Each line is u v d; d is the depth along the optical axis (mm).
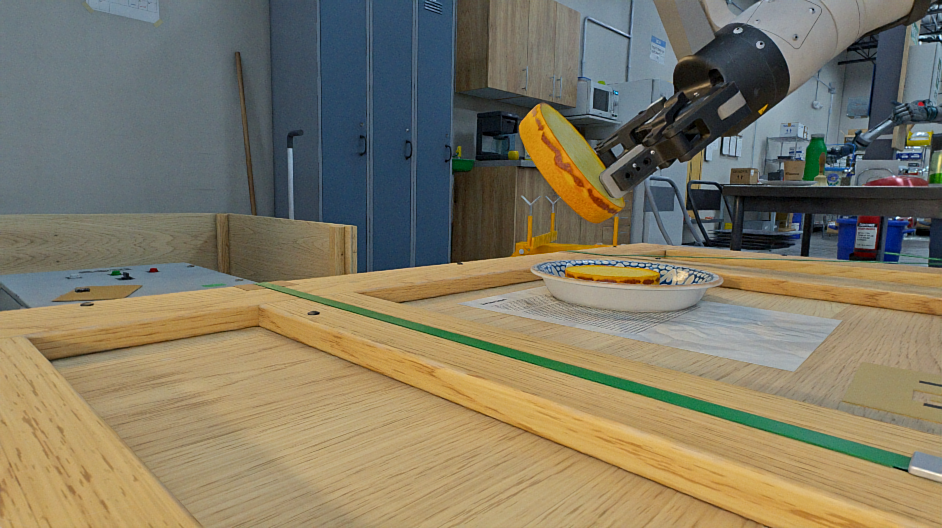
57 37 2287
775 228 8020
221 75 2768
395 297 539
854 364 379
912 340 450
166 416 266
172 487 204
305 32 2685
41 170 2293
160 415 267
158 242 2322
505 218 3699
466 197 3933
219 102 2775
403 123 3054
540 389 260
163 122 2601
